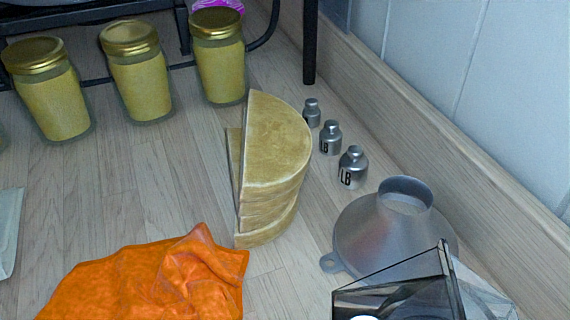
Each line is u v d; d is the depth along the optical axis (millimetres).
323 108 644
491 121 406
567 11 309
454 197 452
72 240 472
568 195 350
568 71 320
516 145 385
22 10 679
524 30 347
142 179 540
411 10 477
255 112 447
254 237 446
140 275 430
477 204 420
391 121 531
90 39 822
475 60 406
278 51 776
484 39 389
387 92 523
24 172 554
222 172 546
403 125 508
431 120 456
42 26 661
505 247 399
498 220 398
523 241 376
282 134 431
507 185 384
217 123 622
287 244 462
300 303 412
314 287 424
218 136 600
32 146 592
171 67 733
